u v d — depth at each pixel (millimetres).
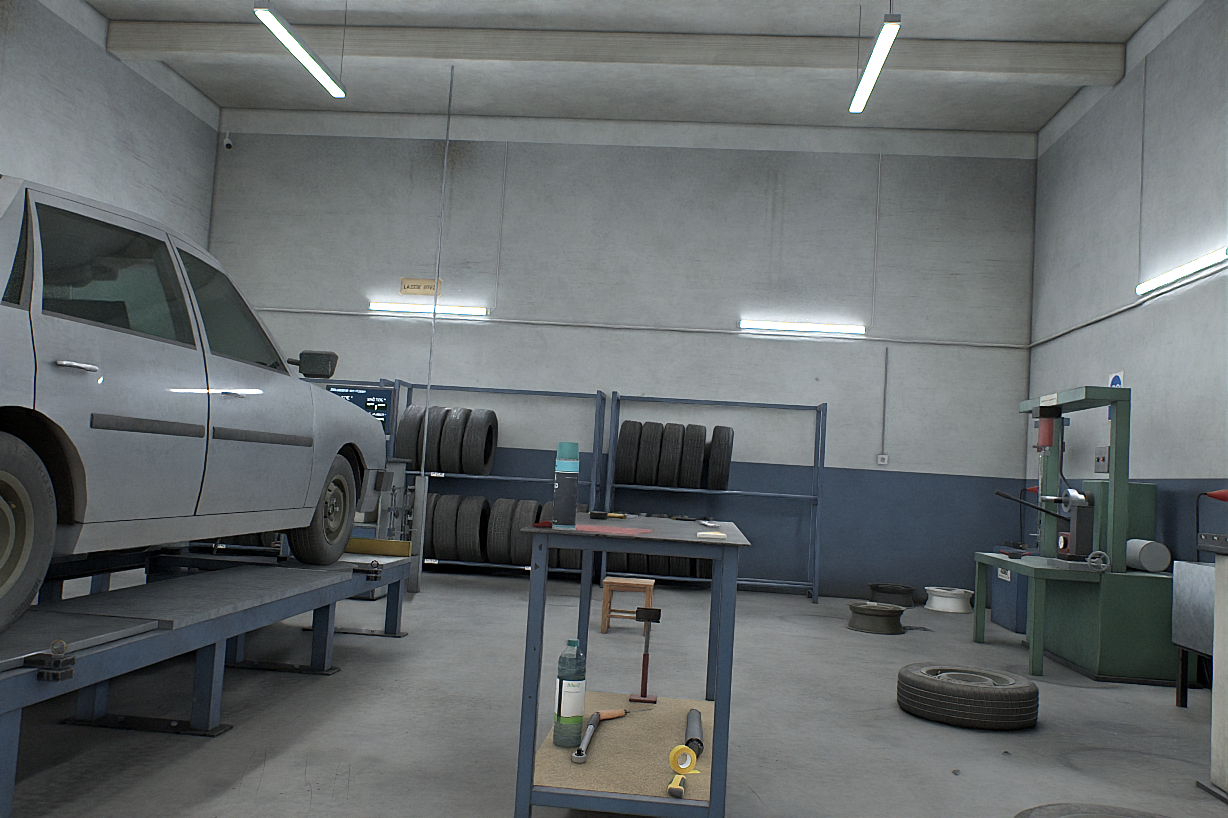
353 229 9689
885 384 9133
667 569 8651
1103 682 5573
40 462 2756
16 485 2674
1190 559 5928
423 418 8907
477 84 8871
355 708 3951
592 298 9441
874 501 9086
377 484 5519
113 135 8159
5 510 2642
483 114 9618
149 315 8836
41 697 2525
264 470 4053
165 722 3541
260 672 4491
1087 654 5775
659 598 8163
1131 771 3735
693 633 6419
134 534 3207
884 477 9094
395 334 9579
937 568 8997
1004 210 9172
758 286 9315
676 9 7217
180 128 9171
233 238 9787
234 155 9847
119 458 3039
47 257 3357
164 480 3307
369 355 9586
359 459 5797
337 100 9486
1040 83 7514
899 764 3632
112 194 8191
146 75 8580
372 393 7469
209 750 3280
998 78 7472
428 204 9642
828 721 4232
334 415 4848
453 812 2840
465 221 9599
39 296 2726
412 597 7293
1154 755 3999
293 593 4088
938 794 3298
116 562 5151
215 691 3500
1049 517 6799
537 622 2565
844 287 9246
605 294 9433
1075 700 5015
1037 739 4144
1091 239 7755
